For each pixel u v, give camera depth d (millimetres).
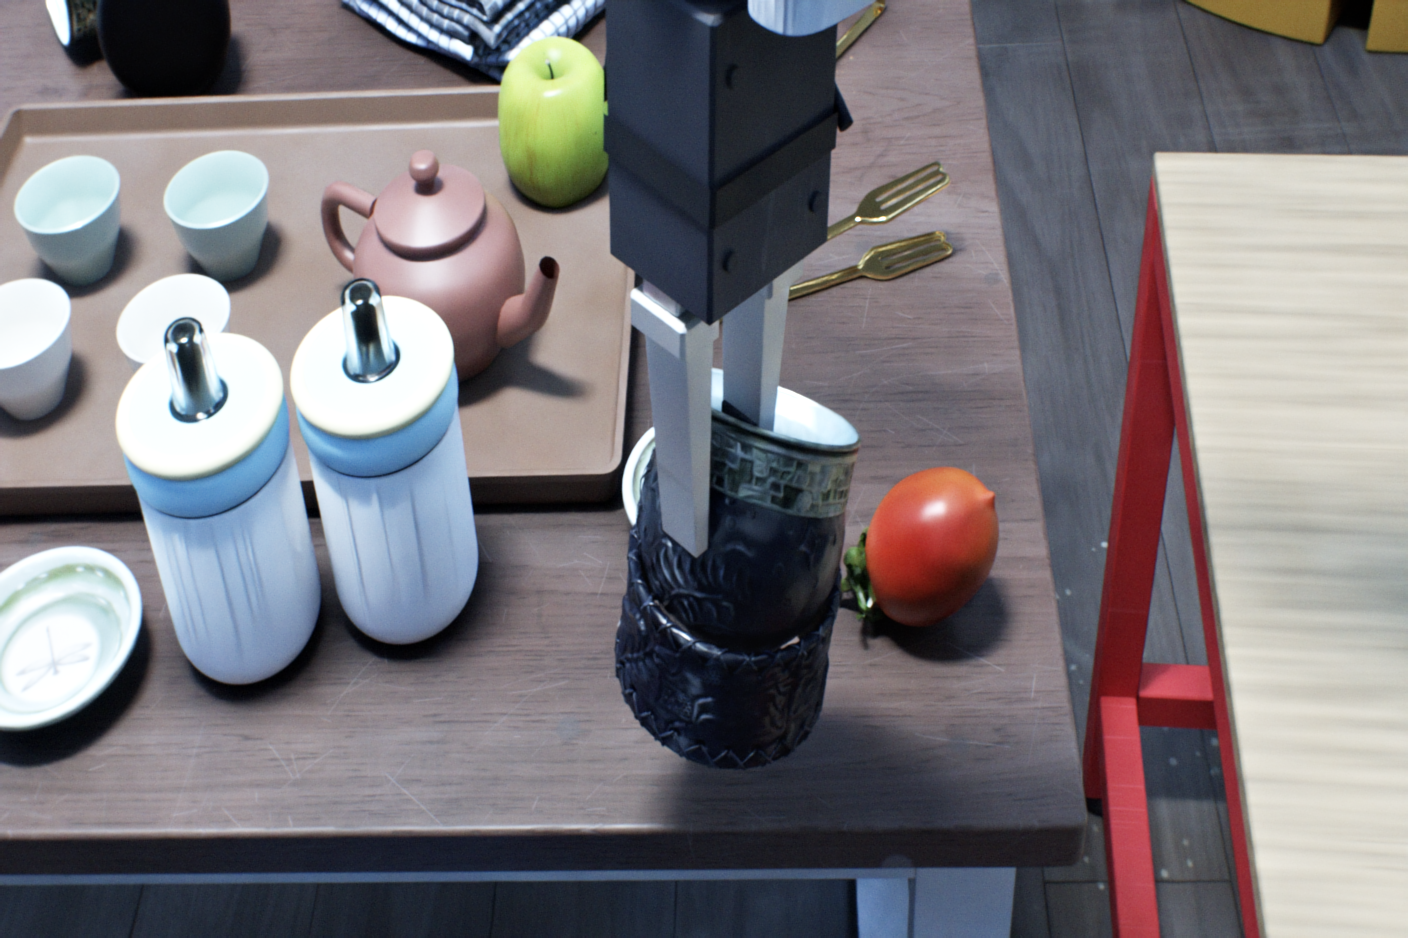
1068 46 2566
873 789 793
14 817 812
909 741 809
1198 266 1261
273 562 816
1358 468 1123
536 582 886
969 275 1021
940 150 1100
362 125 1146
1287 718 1001
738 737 694
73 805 814
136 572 908
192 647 836
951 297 1009
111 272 1065
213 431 781
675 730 701
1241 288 1242
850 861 793
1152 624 1859
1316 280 1243
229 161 1061
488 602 880
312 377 801
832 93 585
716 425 656
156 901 1711
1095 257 2253
